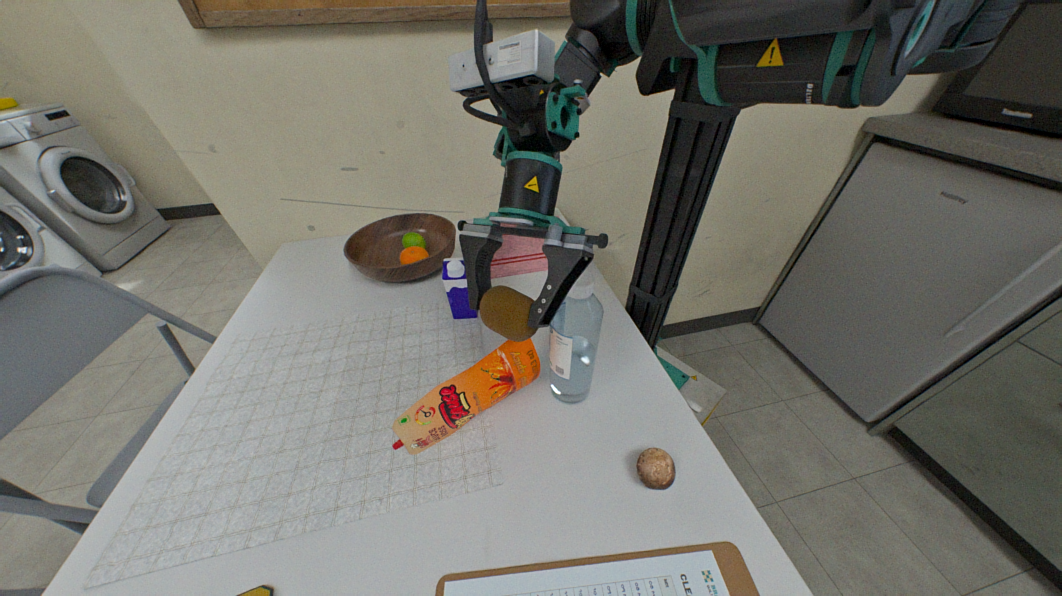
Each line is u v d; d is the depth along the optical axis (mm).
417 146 771
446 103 727
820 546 936
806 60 148
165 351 1562
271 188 759
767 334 1552
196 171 705
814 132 992
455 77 262
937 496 1024
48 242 1808
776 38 152
